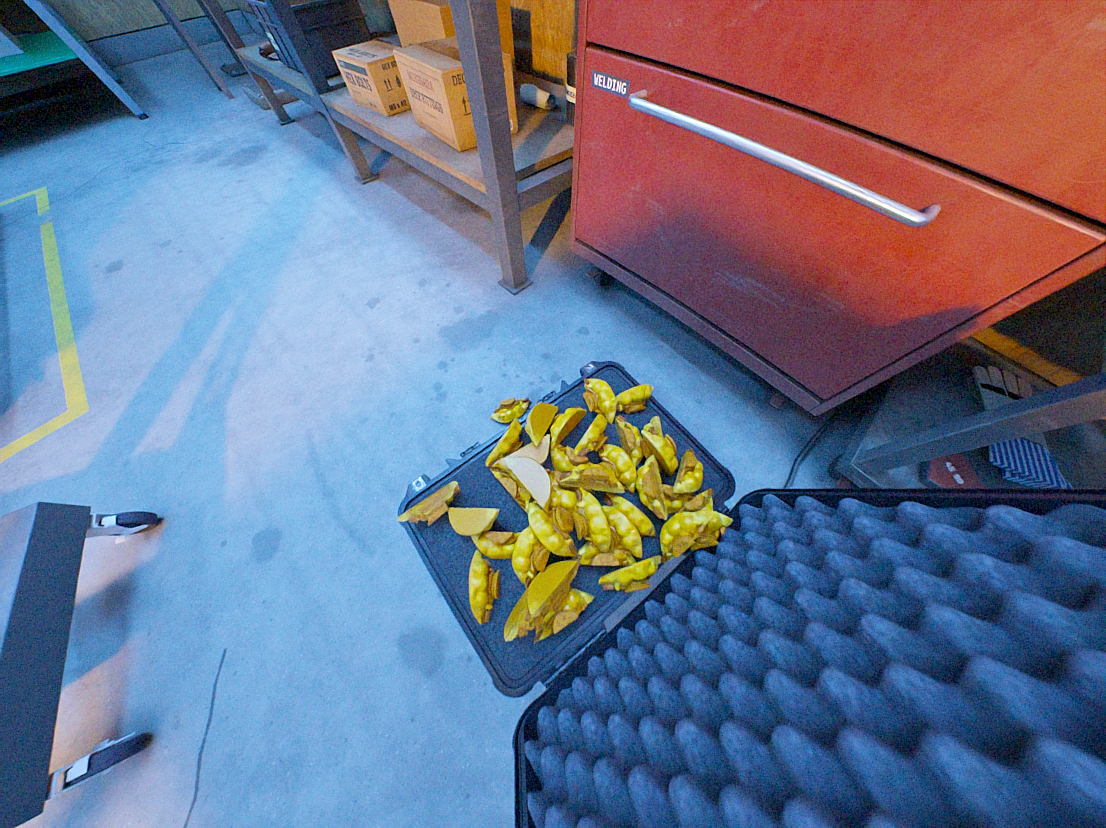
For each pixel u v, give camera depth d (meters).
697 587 0.308
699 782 0.167
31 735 0.306
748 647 0.221
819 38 0.230
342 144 0.922
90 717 0.394
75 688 0.408
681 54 0.301
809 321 0.396
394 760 0.385
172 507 0.530
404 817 0.360
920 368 0.512
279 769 0.377
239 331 0.720
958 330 0.288
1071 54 0.163
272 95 1.199
